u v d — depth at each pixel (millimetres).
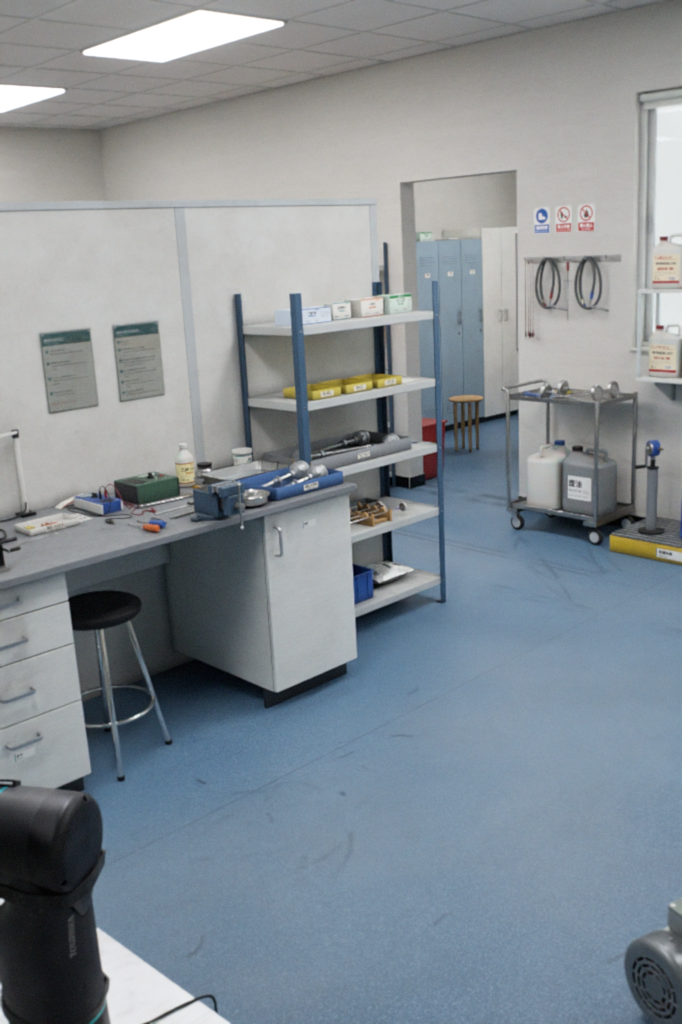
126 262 3985
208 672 4390
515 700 3967
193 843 3108
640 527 5824
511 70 6104
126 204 3937
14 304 3686
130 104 8003
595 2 5289
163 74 6777
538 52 5944
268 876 2923
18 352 3726
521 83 6075
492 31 5933
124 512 3761
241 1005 2416
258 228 4416
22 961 1164
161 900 2835
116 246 3942
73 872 1147
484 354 9871
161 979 1463
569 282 6144
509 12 5452
